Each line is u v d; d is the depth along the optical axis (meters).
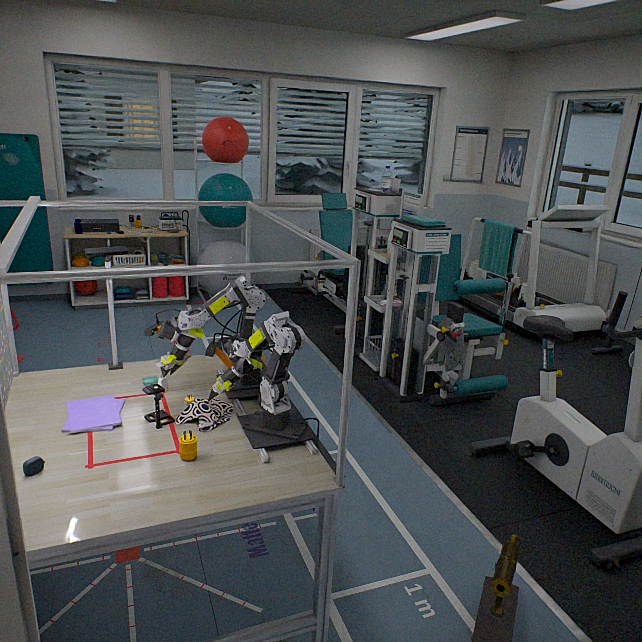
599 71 5.483
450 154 6.736
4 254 1.298
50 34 4.935
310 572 2.414
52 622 2.110
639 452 2.501
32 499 1.613
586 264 5.680
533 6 4.204
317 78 6.007
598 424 3.813
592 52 5.544
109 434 1.961
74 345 4.607
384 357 4.153
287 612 2.211
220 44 5.444
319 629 1.942
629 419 2.564
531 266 5.196
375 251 4.231
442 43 6.222
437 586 2.379
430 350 3.778
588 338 5.453
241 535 2.607
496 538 2.682
